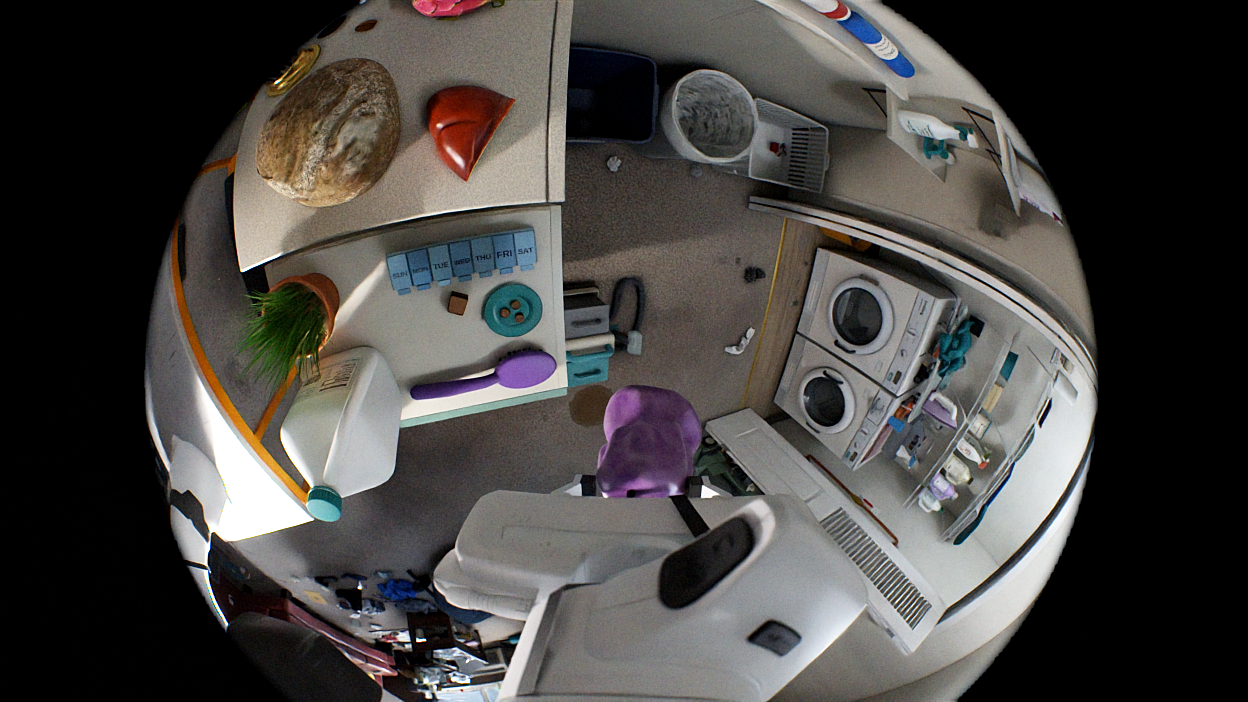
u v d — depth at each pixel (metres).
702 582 0.077
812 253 1.809
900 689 0.859
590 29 0.515
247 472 0.293
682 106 1.040
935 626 0.863
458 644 2.226
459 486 1.727
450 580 0.136
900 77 0.303
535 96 0.270
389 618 2.297
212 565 0.821
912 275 1.577
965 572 1.161
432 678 1.949
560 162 0.328
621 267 1.417
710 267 1.591
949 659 0.651
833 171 1.217
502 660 3.376
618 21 0.468
